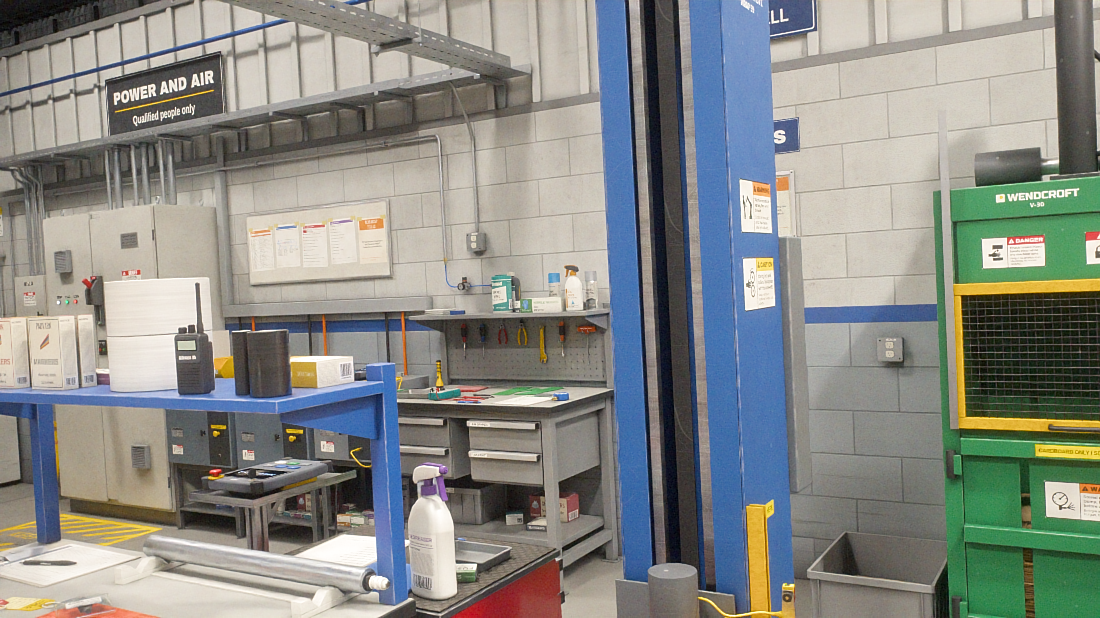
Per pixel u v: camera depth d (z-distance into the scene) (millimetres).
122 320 1740
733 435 1848
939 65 3994
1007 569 3340
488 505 4922
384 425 1715
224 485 2343
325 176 5875
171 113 6610
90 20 8001
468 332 5312
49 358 1873
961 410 3357
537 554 2176
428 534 1893
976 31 3914
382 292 5681
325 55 5861
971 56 3928
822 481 4347
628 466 1973
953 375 3355
